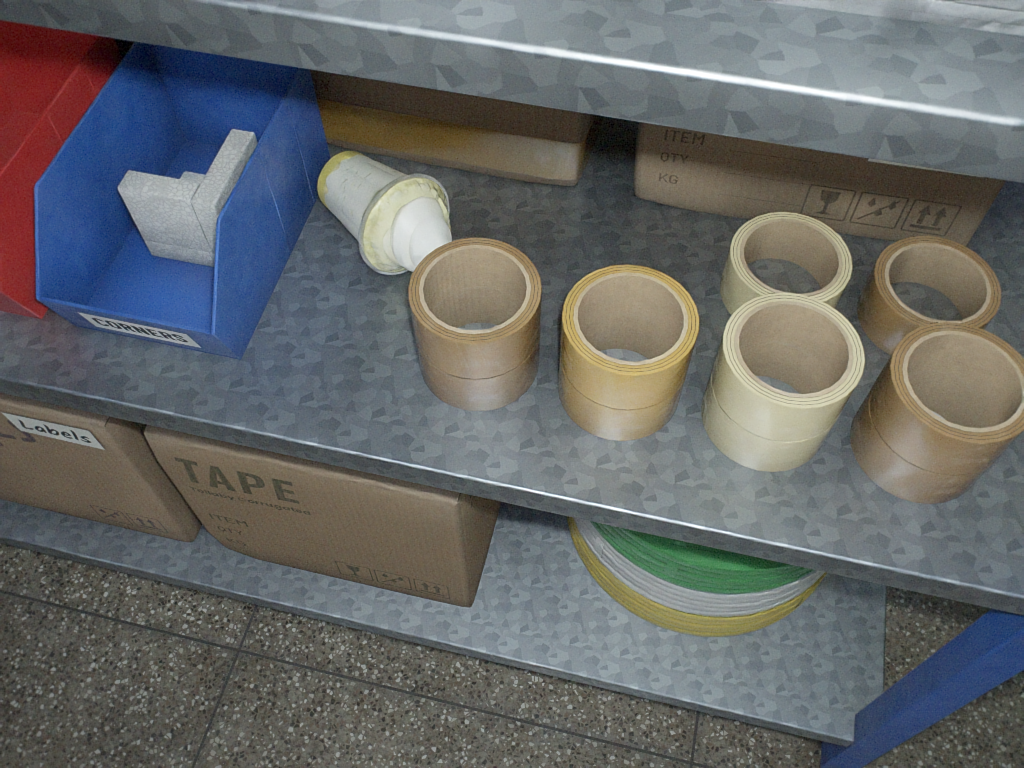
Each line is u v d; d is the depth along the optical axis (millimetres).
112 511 1136
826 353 690
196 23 397
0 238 724
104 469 1024
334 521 991
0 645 1249
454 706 1202
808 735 1063
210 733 1187
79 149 745
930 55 362
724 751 1170
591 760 1166
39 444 1014
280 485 940
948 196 775
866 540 681
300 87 779
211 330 781
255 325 784
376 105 839
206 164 884
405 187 755
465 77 387
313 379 759
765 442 676
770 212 832
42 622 1265
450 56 379
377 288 808
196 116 869
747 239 773
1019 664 744
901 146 364
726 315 790
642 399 674
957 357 681
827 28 371
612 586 1103
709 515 692
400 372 762
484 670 1226
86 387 757
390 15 378
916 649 1236
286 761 1168
